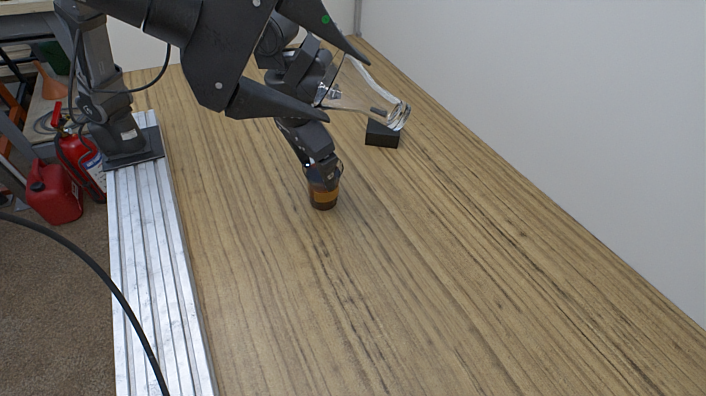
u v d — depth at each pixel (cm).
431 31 97.8
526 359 54.8
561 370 53.9
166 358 48.5
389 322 57.7
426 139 92.4
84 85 60.3
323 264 64.6
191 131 89.5
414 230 71.2
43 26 130.3
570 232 73.0
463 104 95.5
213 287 60.4
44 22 129.6
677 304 62.3
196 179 77.9
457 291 62.3
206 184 77.0
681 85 52.0
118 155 74.8
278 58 45.0
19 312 130.2
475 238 70.6
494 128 88.1
